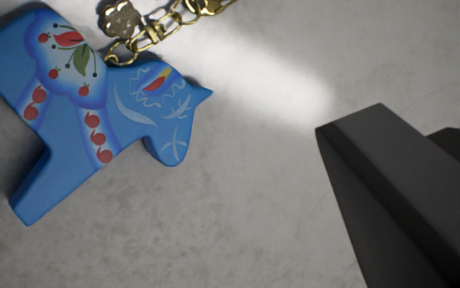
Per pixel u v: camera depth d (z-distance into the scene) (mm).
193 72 248
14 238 244
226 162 263
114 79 228
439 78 284
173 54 244
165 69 234
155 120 236
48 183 225
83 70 224
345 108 273
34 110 220
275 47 256
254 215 274
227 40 249
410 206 51
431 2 272
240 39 250
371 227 62
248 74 255
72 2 227
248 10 248
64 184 227
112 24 227
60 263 253
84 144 228
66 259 253
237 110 258
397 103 280
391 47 272
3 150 234
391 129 65
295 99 265
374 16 265
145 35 239
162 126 237
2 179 237
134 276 265
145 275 266
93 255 256
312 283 293
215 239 271
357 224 70
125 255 261
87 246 255
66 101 223
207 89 241
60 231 249
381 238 59
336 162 68
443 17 276
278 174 272
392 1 266
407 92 280
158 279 268
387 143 62
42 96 220
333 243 290
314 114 269
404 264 53
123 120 232
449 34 279
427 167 55
